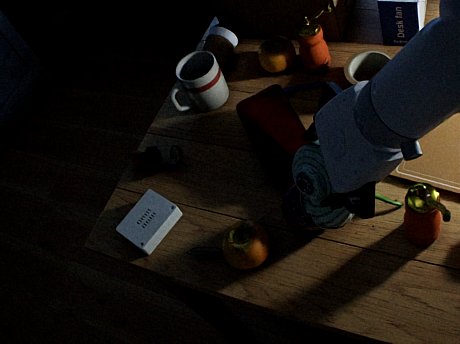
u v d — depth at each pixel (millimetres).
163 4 2621
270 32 1089
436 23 392
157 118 1083
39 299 1845
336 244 804
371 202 566
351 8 1069
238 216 890
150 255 902
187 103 1039
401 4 895
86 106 2359
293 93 1003
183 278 857
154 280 1740
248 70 1076
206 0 2479
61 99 2454
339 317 738
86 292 1798
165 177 988
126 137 2159
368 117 482
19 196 2180
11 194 2205
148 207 926
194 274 854
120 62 2459
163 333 1621
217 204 917
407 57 413
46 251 1961
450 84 383
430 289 714
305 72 1023
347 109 535
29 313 1824
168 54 2374
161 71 2322
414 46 404
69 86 2491
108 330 1686
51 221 2038
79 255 1899
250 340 1520
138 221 916
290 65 1018
